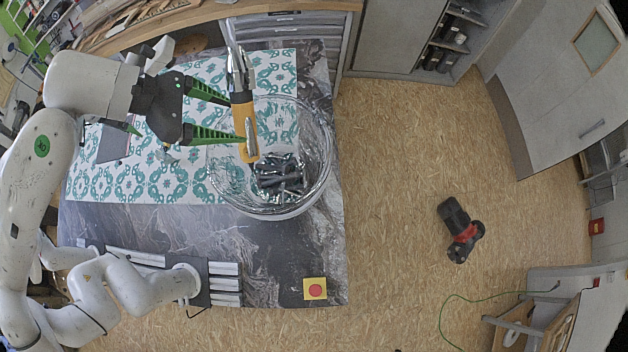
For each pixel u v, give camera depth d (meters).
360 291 1.284
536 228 1.344
